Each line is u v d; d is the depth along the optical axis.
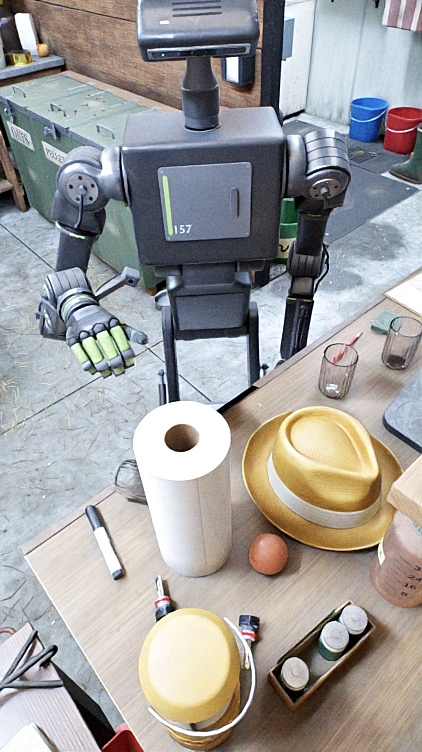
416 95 3.811
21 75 2.999
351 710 0.608
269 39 1.881
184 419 0.592
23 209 3.456
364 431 0.768
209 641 0.477
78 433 2.045
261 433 0.900
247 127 0.836
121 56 2.638
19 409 2.154
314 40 4.233
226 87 2.173
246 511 0.806
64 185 0.851
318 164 0.841
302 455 0.744
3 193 3.701
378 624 0.676
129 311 2.615
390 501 0.282
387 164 3.756
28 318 2.608
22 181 3.261
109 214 2.502
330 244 3.001
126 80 2.713
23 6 3.158
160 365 2.313
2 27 3.146
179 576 0.735
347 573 0.727
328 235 3.059
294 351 1.224
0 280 2.876
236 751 0.584
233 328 1.414
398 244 2.965
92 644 0.674
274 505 0.807
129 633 0.682
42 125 2.581
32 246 3.134
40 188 3.070
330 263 2.851
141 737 0.598
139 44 0.691
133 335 0.652
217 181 0.845
